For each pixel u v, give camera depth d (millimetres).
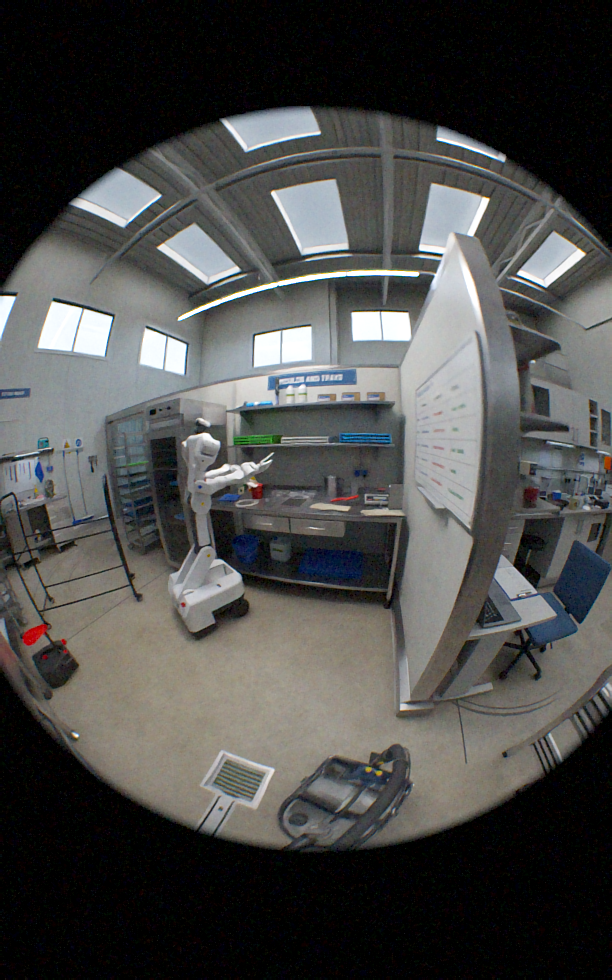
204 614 1305
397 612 1493
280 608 1749
